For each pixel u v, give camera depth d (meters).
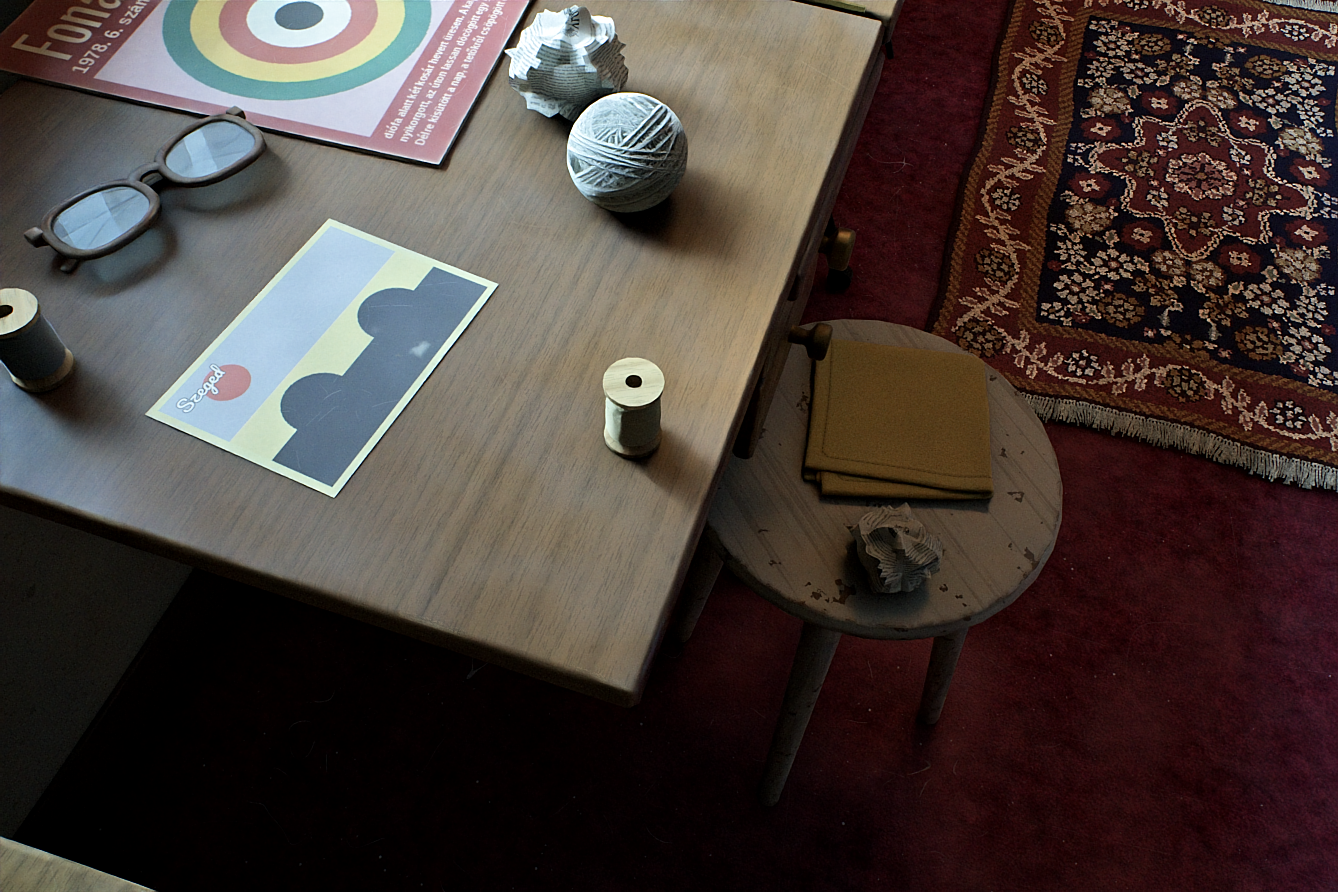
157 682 1.219
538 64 0.627
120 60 0.667
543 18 0.636
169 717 1.233
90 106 0.648
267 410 0.531
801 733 1.077
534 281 0.587
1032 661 1.315
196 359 0.547
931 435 0.924
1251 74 1.959
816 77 0.693
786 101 0.679
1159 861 1.192
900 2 0.747
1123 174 1.796
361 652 1.285
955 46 1.981
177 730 1.225
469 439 0.528
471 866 1.157
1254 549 1.416
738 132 0.661
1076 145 1.834
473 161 0.637
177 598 1.215
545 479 0.517
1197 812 1.223
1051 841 1.198
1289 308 1.643
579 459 0.524
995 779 1.233
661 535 0.502
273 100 0.653
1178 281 1.669
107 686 1.143
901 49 1.970
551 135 0.652
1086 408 1.528
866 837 1.191
